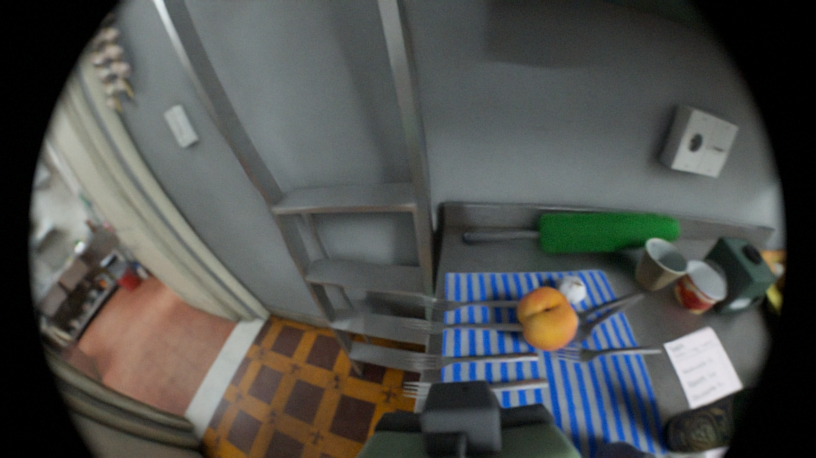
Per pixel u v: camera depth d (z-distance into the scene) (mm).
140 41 271
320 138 451
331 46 312
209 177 608
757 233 240
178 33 200
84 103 325
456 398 84
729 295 189
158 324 1453
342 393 996
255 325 1370
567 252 407
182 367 1129
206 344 1274
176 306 1607
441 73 320
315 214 625
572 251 397
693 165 241
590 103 284
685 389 166
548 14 213
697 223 323
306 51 321
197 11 247
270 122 439
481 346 305
